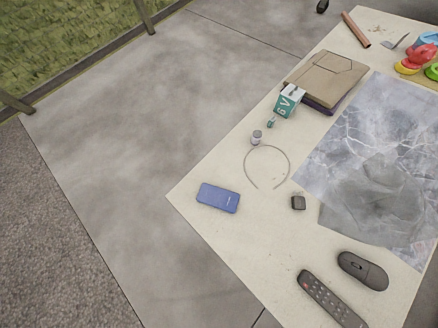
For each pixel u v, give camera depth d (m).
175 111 1.653
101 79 1.967
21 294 1.111
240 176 0.531
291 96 0.526
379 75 0.648
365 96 0.613
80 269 1.141
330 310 0.366
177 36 2.189
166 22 2.359
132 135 1.578
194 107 1.651
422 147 0.514
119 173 1.422
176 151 1.459
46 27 2.635
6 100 1.619
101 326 1.001
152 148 1.496
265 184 0.512
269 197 0.495
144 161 1.448
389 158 0.509
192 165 1.388
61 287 1.107
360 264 0.381
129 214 1.267
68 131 1.675
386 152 0.518
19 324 1.043
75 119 1.735
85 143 1.591
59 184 1.432
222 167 0.549
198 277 1.057
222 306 0.986
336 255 0.420
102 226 1.248
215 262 1.083
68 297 1.079
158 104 1.714
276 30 2.045
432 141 0.519
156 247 1.153
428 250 0.407
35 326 1.031
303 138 0.566
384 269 0.400
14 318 1.059
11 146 1.664
